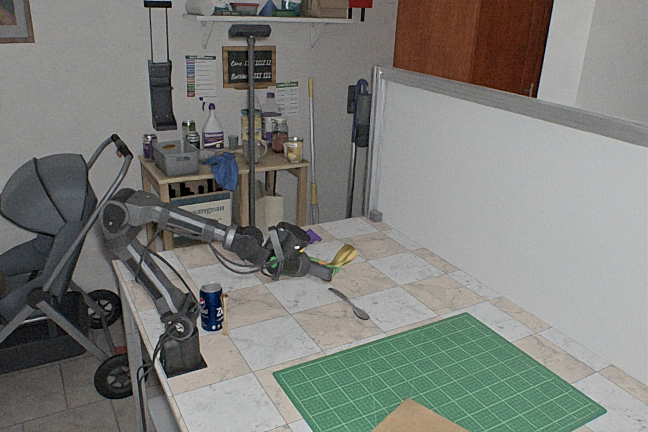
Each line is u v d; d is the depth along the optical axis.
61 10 2.211
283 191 3.056
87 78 2.353
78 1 2.230
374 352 1.322
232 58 2.629
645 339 1.227
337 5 2.579
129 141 2.540
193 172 2.331
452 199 1.736
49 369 2.432
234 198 2.813
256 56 2.685
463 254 1.730
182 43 2.499
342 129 3.102
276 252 1.099
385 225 2.075
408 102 1.855
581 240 1.339
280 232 1.102
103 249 2.663
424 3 2.794
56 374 2.403
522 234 1.503
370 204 2.101
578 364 1.309
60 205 1.962
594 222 1.299
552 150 1.373
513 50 2.703
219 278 1.638
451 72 2.703
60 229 2.015
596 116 1.208
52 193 1.949
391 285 1.641
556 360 1.322
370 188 2.075
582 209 1.323
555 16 1.384
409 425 1.091
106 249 2.670
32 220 1.927
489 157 1.567
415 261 1.799
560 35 1.380
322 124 3.025
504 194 1.539
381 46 3.032
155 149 2.352
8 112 2.248
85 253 2.625
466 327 1.440
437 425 1.094
